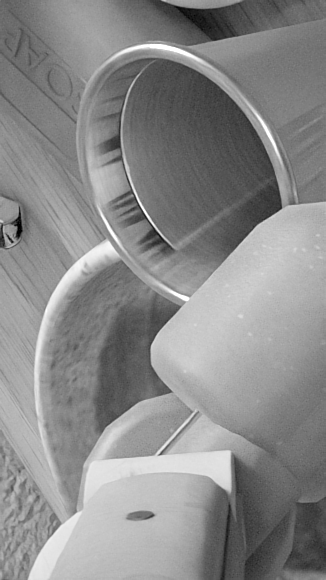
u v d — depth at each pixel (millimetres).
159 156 217
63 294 285
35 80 352
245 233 217
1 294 457
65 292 285
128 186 213
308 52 200
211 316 118
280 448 114
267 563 129
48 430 314
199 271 210
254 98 179
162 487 101
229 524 100
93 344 317
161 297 325
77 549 89
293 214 122
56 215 416
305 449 115
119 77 198
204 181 222
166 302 328
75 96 342
